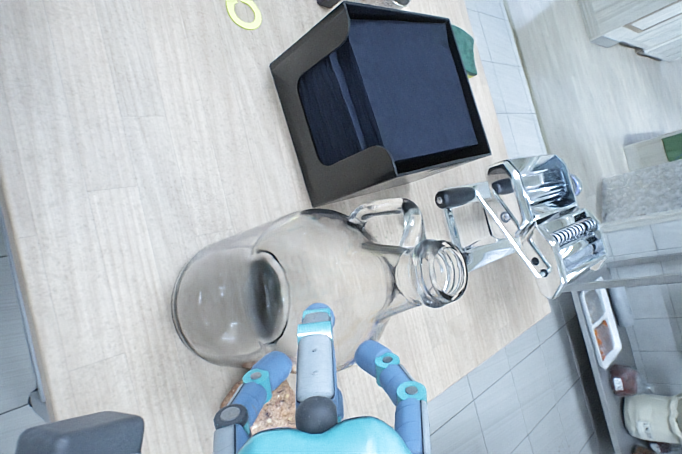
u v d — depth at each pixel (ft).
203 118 1.603
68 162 1.288
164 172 1.469
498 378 7.041
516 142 9.082
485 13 9.385
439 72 1.879
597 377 7.888
